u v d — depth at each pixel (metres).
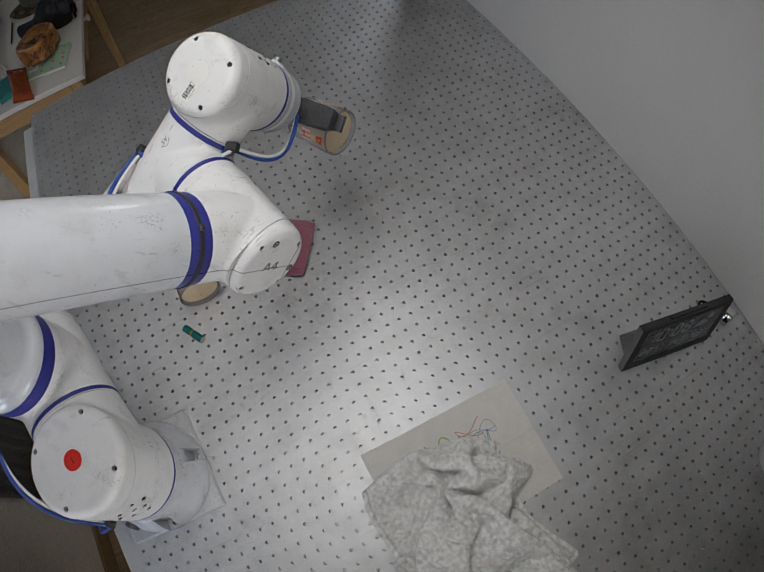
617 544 0.793
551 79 1.226
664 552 0.780
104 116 1.221
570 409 0.898
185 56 0.513
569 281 1.003
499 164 1.123
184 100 0.521
